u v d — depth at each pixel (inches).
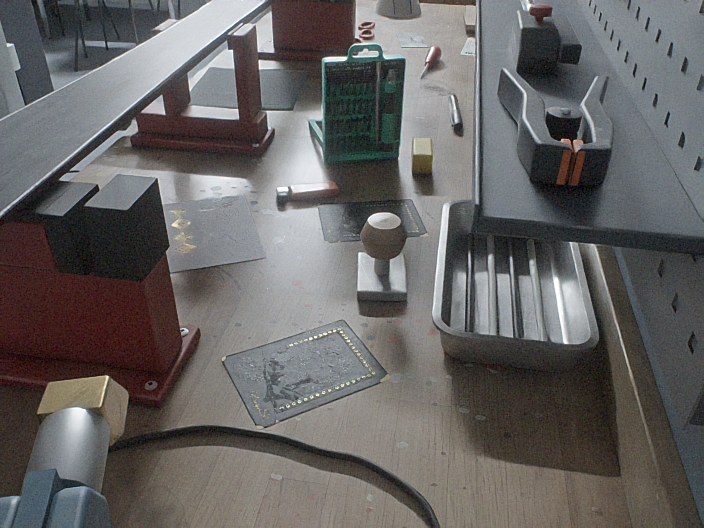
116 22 194.51
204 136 35.39
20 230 17.43
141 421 19.19
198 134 35.37
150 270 18.24
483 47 25.63
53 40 176.84
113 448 18.12
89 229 17.02
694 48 16.02
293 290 24.82
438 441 18.81
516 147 16.93
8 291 19.13
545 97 20.88
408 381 20.84
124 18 198.76
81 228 17.76
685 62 16.70
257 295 24.50
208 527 16.33
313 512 16.76
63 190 18.11
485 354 21.10
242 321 23.19
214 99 41.91
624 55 22.60
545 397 20.38
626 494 17.24
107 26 190.42
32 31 102.49
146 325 19.02
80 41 176.62
